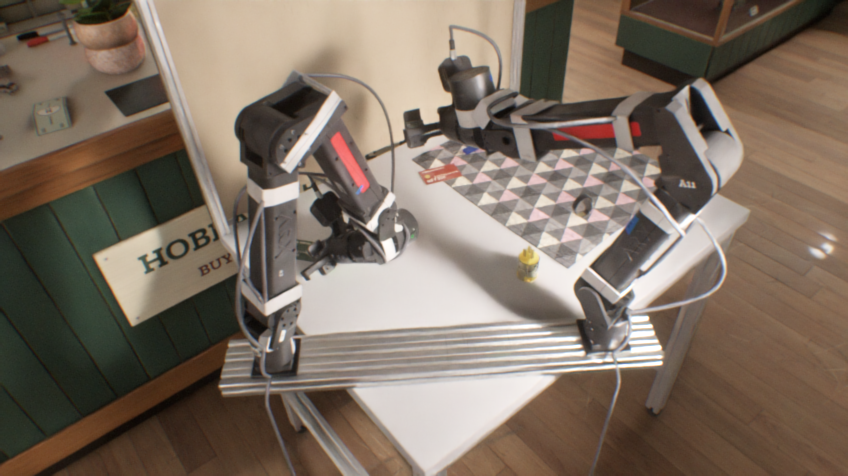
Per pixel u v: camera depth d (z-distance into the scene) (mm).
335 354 955
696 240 1158
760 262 2127
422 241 1185
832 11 3694
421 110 1437
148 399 1641
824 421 1664
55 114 1219
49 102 1271
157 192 1362
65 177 1204
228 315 1688
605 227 1189
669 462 1595
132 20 1322
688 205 722
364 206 912
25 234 1223
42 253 1265
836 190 2408
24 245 1232
